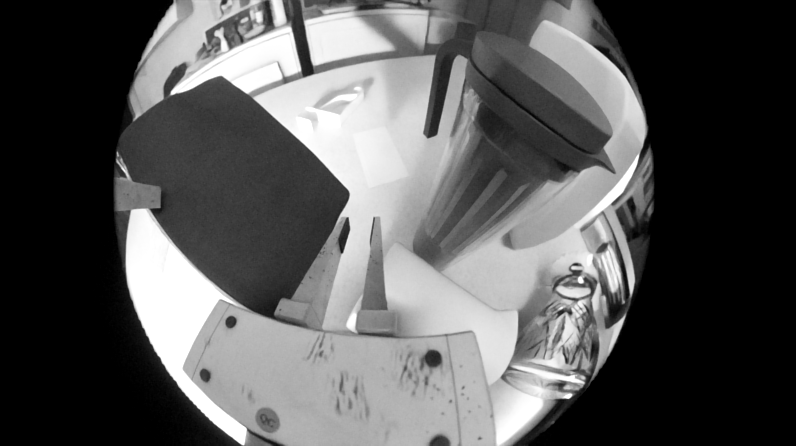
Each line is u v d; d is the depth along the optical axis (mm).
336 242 135
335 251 131
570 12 588
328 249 126
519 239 223
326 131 426
